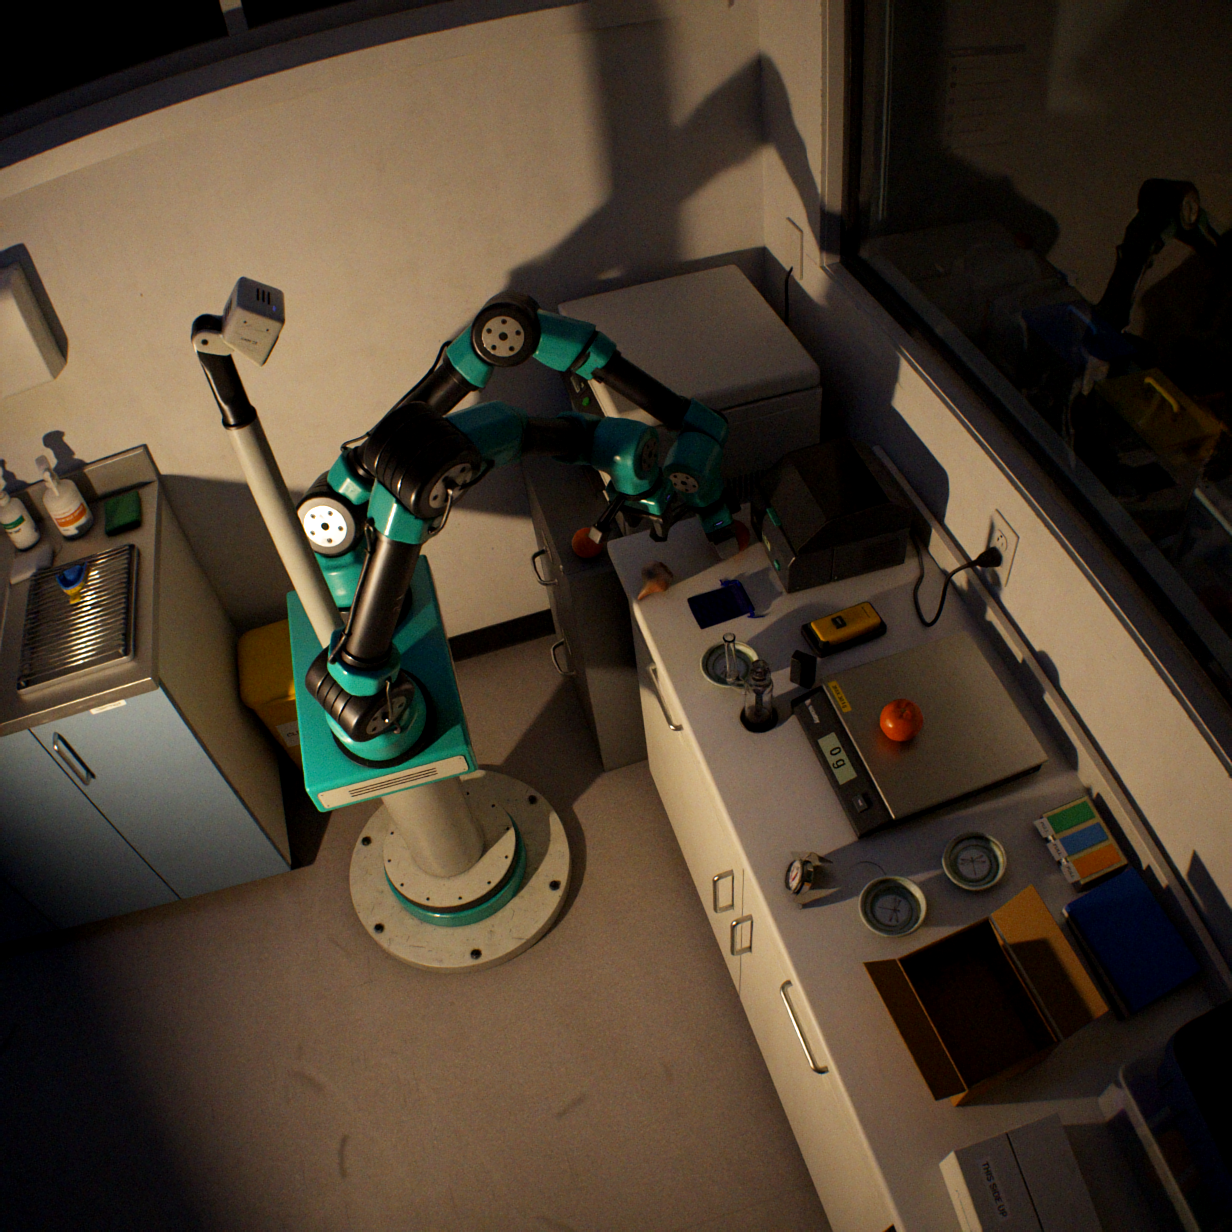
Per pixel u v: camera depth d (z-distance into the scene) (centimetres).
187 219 175.5
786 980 152.4
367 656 143.4
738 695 163.9
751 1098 202.4
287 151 172.6
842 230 185.1
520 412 131.7
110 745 188.0
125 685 174.7
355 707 148.3
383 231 191.1
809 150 176.9
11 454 197.4
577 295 215.4
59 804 195.8
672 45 178.5
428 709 170.9
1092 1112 114.0
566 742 267.4
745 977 191.9
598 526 155.4
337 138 173.9
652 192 201.8
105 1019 223.2
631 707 243.2
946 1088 109.4
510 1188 193.5
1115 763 140.2
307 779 167.2
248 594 248.0
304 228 185.2
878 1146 115.7
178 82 165.9
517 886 234.9
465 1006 222.1
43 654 181.5
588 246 207.3
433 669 180.2
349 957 232.0
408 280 200.8
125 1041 219.2
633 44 176.4
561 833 244.6
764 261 222.0
